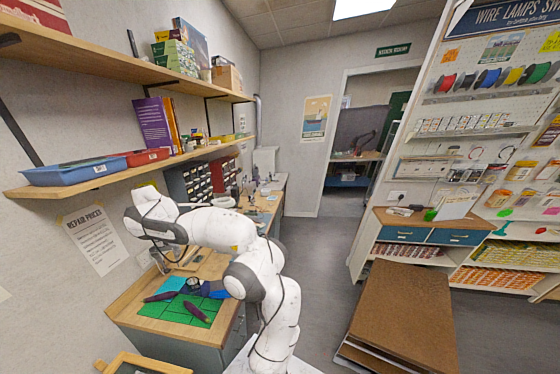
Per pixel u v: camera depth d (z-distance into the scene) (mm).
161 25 1061
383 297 1574
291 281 475
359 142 5129
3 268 613
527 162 1520
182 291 1151
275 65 2803
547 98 1351
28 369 713
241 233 427
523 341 1668
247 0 1631
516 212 1793
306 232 3545
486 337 1718
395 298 1557
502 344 1659
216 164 1741
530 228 1773
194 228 476
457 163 1686
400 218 1839
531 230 1744
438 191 1867
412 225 1746
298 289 468
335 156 4773
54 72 663
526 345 1639
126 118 942
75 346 865
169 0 1089
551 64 1263
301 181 3698
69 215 766
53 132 683
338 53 2575
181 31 965
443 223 1702
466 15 1231
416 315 1414
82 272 848
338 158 4547
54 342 782
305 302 2189
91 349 941
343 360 1628
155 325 964
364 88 4991
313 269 2659
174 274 1295
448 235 1723
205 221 460
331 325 1924
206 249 1496
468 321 1858
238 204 2352
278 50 2702
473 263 1906
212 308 1027
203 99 1560
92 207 847
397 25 2316
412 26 2293
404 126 1646
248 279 413
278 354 575
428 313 1421
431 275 1744
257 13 1837
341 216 4010
